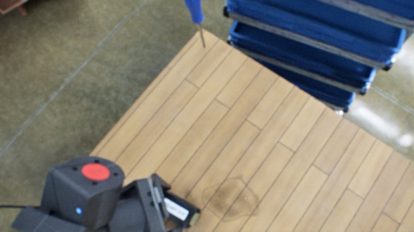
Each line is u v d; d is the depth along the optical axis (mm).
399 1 624
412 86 1536
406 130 1472
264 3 885
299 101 543
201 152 519
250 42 1011
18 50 1607
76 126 1485
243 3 831
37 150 1453
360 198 497
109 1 1687
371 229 484
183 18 1651
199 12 461
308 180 505
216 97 546
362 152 518
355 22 866
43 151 1452
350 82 1006
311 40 846
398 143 1454
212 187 503
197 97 546
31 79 1558
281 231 484
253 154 518
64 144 1461
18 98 1529
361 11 672
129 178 508
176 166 513
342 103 1160
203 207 494
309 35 841
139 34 1625
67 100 1523
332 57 1043
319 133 527
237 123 533
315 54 1046
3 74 1568
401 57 1581
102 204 262
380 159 514
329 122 533
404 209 492
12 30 1643
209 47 574
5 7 1510
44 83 1551
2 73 1570
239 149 520
